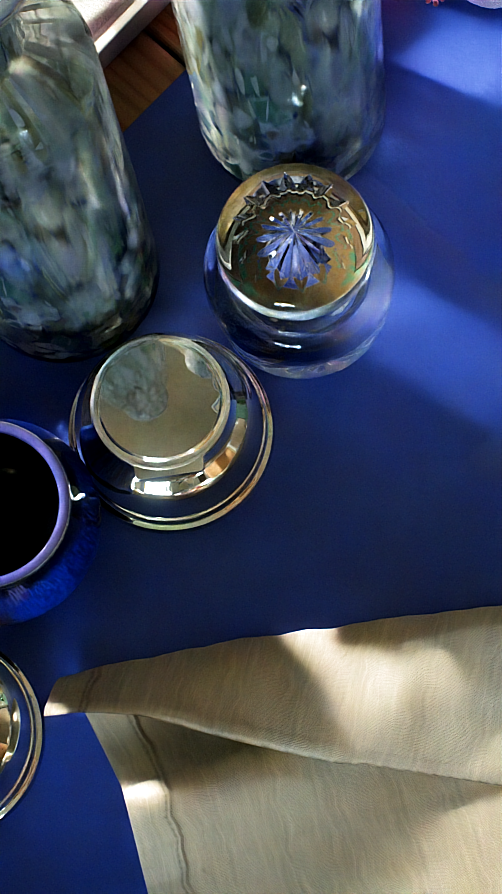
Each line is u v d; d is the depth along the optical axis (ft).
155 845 3.469
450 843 3.496
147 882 3.480
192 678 3.514
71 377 3.709
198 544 3.644
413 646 3.520
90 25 3.714
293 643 3.538
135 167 3.776
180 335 3.601
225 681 3.515
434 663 3.513
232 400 3.553
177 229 3.751
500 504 3.636
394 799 3.506
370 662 3.519
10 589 3.447
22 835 3.563
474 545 3.625
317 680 3.516
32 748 3.553
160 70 3.811
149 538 3.649
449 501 3.639
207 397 3.494
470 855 3.491
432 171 3.746
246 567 3.631
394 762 3.497
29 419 3.697
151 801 3.468
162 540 3.648
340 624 3.603
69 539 3.465
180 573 3.635
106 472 3.560
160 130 3.787
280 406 3.684
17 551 3.634
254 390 3.616
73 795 3.573
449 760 3.502
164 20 3.828
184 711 3.489
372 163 3.759
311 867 3.497
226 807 3.478
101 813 3.564
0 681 3.505
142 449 3.483
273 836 3.494
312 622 3.603
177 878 3.486
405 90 3.782
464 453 3.652
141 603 3.623
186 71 3.805
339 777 3.500
